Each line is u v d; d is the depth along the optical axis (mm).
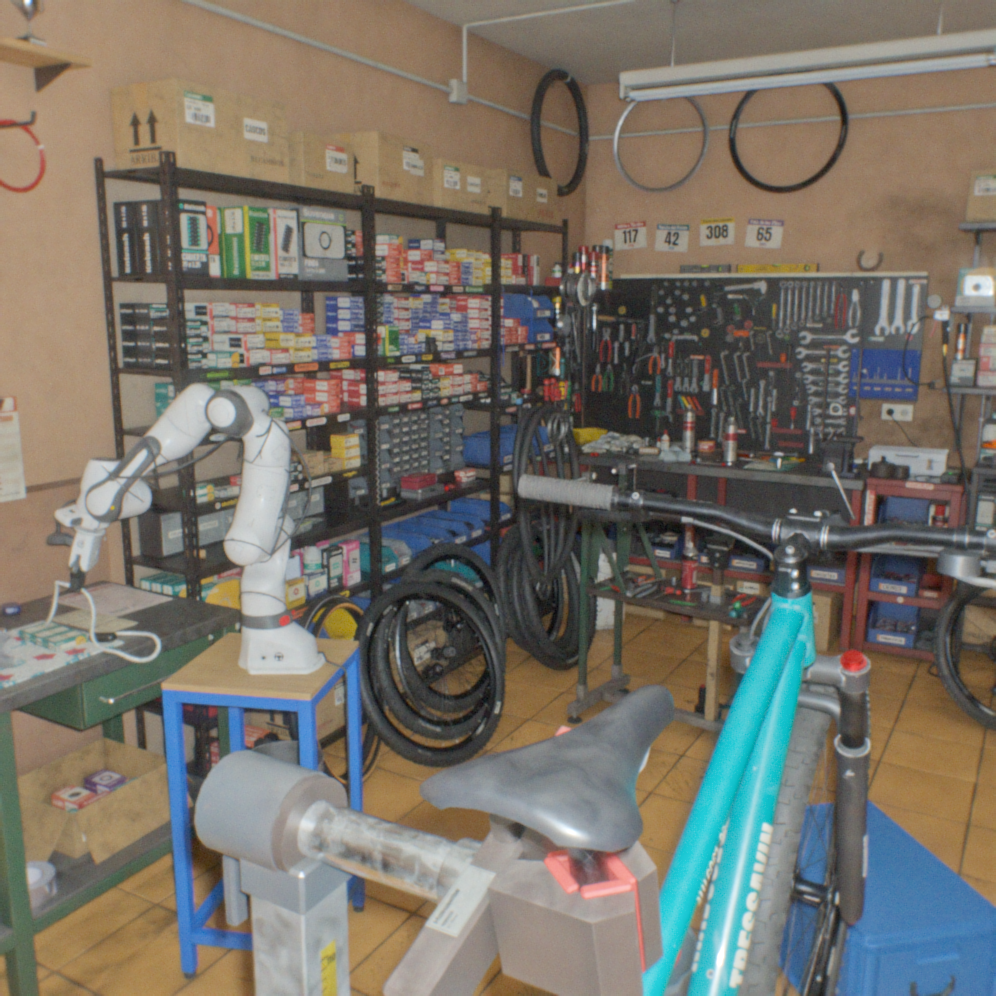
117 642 2550
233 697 2366
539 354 5572
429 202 3988
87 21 2887
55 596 2664
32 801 2645
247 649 2468
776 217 5406
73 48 2857
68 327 2939
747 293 5538
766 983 1212
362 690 3548
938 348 5118
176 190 2839
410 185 3854
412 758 3598
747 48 4937
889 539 1144
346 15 3877
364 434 4091
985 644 4793
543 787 570
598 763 622
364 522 3803
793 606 1167
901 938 2233
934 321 5106
